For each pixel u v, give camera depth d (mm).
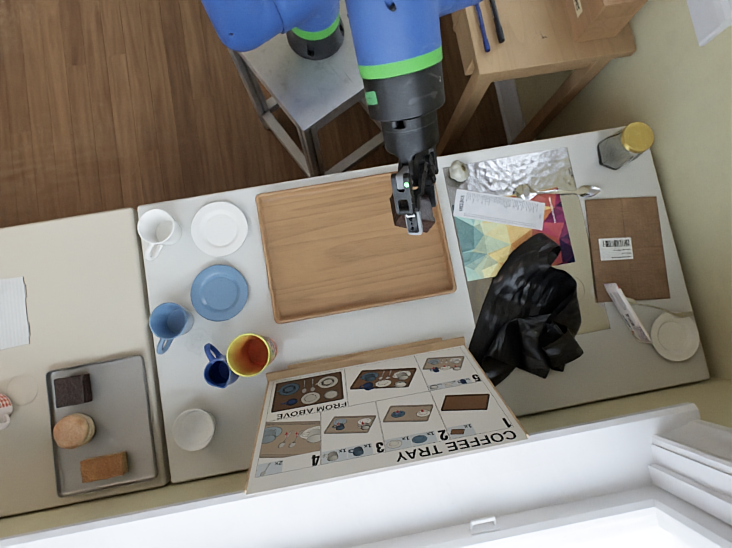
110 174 1700
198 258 930
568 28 1007
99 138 1715
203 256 931
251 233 940
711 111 856
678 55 909
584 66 1098
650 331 940
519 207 961
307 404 784
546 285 918
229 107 1746
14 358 895
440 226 927
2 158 1695
